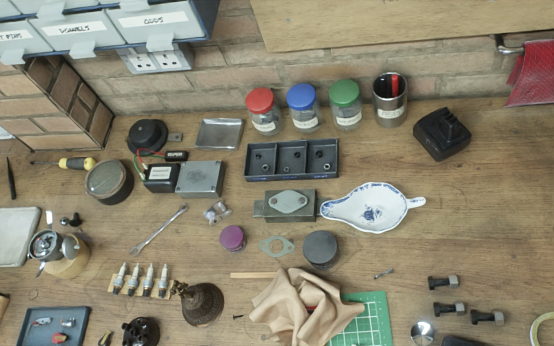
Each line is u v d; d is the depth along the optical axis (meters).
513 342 0.781
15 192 1.218
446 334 0.811
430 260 0.879
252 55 1.002
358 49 0.949
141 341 0.885
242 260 0.971
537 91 0.877
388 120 1.016
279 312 0.861
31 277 1.076
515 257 0.846
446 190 0.939
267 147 1.087
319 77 1.039
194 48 1.002
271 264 0.951
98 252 1.066
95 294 1.014
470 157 0.962
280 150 1.080
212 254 0.994
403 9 0.806
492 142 0.967
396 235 0.919
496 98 1.015
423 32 0.846
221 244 0.959
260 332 0.889
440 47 0.919
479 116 1.004
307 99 1.001
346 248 0.930
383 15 0.822
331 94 0.992
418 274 0.872
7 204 1.204
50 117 1.114
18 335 1.010
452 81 0.999
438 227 0.906
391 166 0.995
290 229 0.979
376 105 0.995
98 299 1.007
